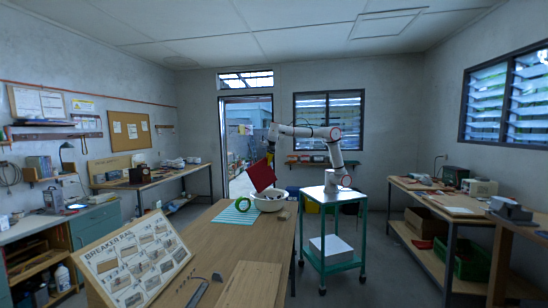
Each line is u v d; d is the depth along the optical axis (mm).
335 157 1734
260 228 1290
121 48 2823
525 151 1719
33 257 1781
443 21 2288
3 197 1751
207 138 4013
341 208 3762
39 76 1985
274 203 1499
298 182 3830
